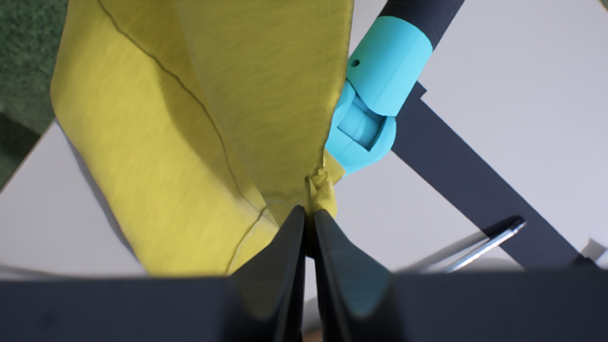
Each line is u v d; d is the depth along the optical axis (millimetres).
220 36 193
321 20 173
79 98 290
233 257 348
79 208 334
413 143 328
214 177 312
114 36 280
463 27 298
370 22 294
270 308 70
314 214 136
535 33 303
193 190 322
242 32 185
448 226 357
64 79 291
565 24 301
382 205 347
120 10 276
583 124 330
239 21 188
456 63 307
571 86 318
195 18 206
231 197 318
